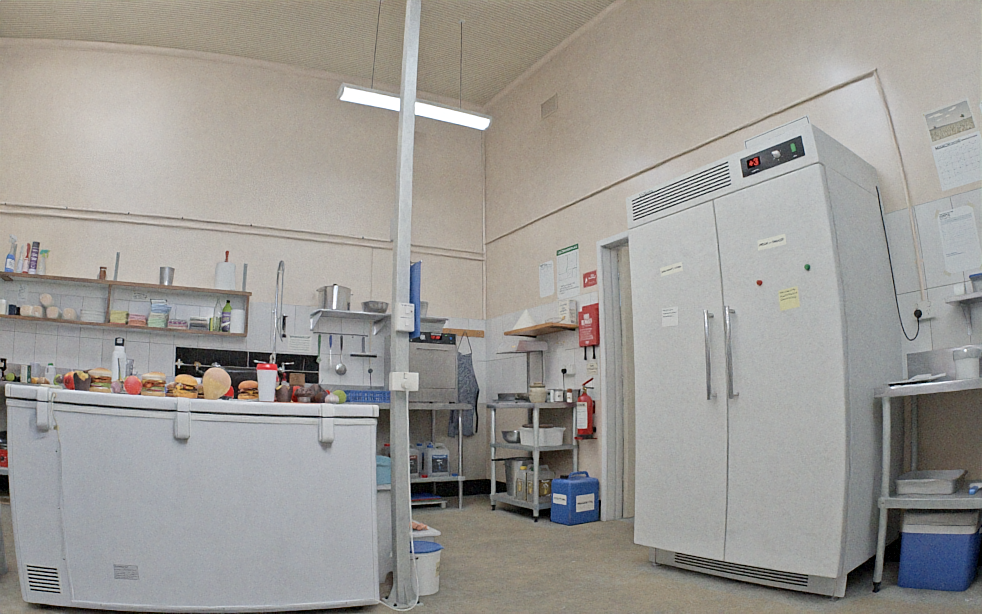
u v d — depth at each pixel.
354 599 2.131
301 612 2.080
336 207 5.267
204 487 1.931
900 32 2.163
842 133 2.570
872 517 1.930
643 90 4.008
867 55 2.374
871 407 1.982
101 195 4.203
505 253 5.616
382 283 5.388
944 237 2.045
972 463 1.821
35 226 3.868
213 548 1.904
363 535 2.198
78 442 1.718
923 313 2.120
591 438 4.211
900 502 1.771
